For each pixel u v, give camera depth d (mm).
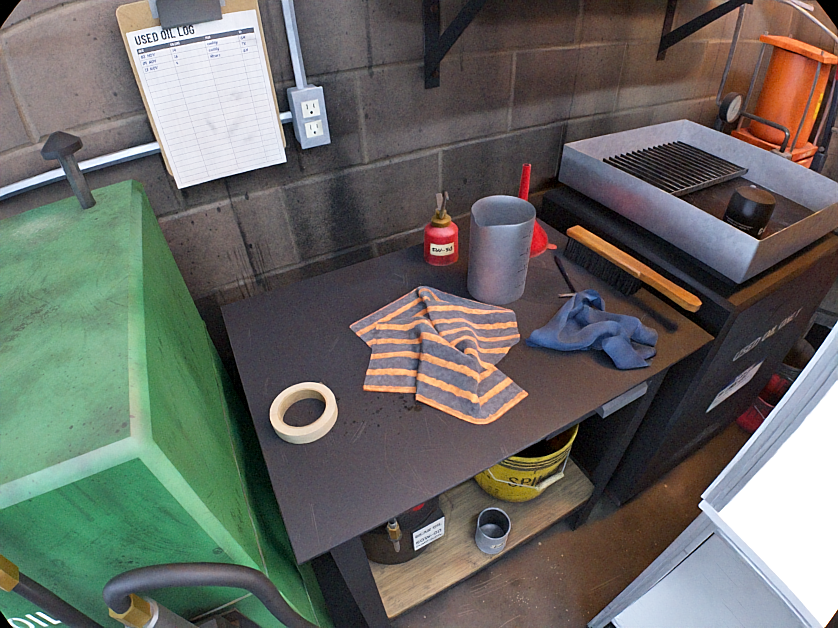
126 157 736
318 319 899
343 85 871
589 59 1112
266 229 976
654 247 971
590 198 1128
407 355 787
